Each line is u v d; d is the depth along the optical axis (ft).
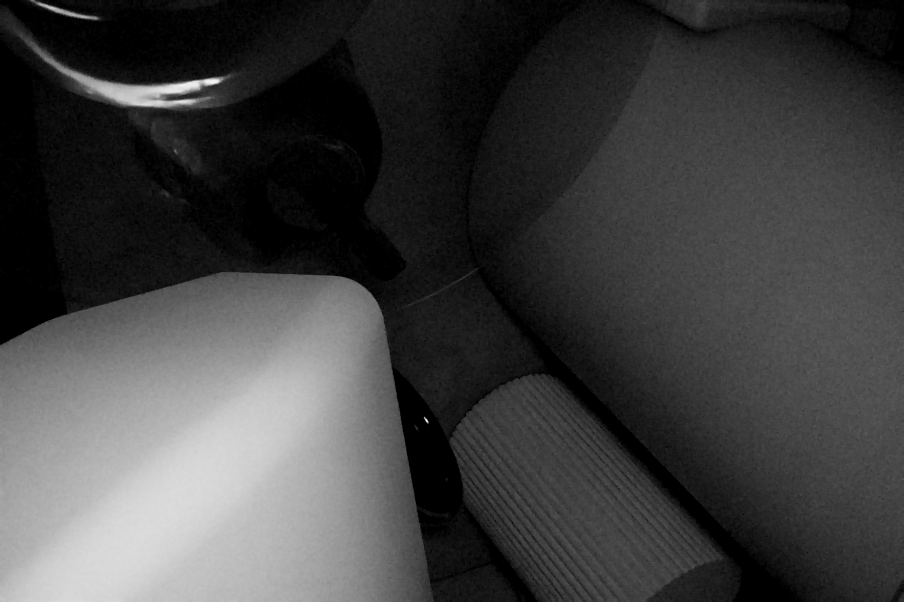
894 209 0.770
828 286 0.776
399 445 0.300
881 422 0.721
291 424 0.177
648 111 0.957
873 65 0.927
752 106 0.897
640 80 0.981
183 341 0.216
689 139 0.915
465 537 1.644
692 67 0.959
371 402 0.248
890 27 3.155
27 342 0.222
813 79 0.899
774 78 0.911
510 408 1.425
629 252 0.938
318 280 0.290
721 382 0.851
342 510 0.200
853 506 0.741
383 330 0.296
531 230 1.064
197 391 0.176
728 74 0.934
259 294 0.271
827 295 0.775
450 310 1.322
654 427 0.971
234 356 0.200
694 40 0.985
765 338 0.811
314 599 0.180
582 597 1.235
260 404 0.174
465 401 1.444
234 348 0.208
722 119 0.905
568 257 1.015
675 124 0.932
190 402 0.170
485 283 1.327
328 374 0.208
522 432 1.394
